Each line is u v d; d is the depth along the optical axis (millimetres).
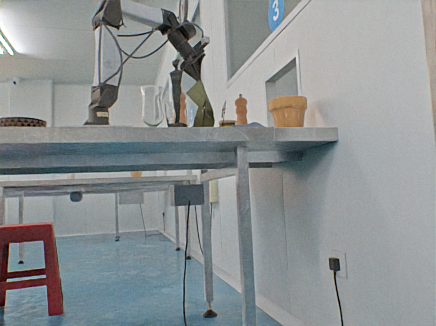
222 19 2633
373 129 1097
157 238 5540
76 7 4312
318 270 1420
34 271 2246
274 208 1813
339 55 1257
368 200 1125
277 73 1764
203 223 1848
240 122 1400
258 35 3083
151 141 1107
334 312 1318
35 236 1998
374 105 1090
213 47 2895
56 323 1822
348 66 1209
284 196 1700
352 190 1202
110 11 1248
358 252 1178
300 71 1527
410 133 958
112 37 1263
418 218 938
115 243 5151
